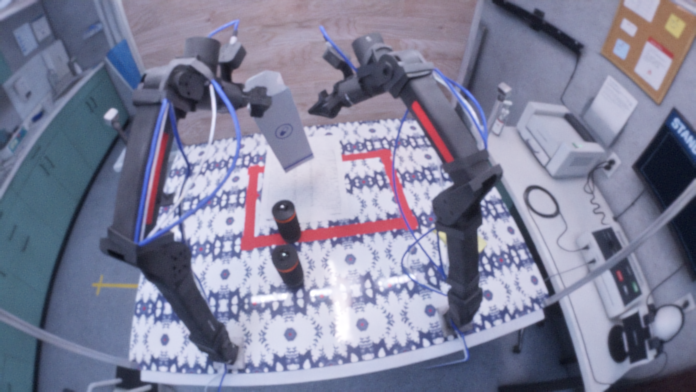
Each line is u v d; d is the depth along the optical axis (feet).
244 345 1.960
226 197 2.885
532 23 3.714
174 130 0.957
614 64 2.410
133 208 0.851
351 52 2.858
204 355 1.876
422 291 2.273
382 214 2.767
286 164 2.432
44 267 3.978
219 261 2.412
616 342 1.837
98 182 6.575
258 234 2.605
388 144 3.431
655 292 2.059
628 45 1.988
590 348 1.907
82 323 3.950
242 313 2.124
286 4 2.267
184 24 2.140
